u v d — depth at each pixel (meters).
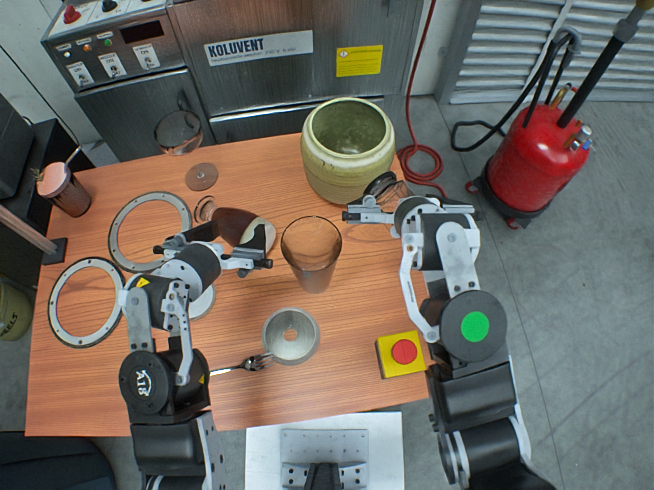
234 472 1.102
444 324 0.292
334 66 0.965
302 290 0.670
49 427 0.538
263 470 0.725
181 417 0.308
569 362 1.253
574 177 1.661
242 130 1.107
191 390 0.346
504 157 1.321
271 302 0.659
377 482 0.712
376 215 0.434
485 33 1.497
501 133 1.754
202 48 0.838
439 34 1.536
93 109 0.901
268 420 0.565
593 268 1.434
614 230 1.521
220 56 0.870
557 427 1.142
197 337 0.628
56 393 0.568
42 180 0.653
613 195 1.615
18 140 0.898
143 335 0.319
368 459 0.728
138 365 0.310
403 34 0.894
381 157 0.619
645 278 1.403
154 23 0.741
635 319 1.317
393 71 1.009
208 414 0.336
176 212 0.747
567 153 1.117
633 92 1.928
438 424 0.310
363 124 0.736
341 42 0.895
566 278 1.416
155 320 0.334
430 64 1.699
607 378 1.212
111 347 0.615
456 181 1.640
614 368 1.228
